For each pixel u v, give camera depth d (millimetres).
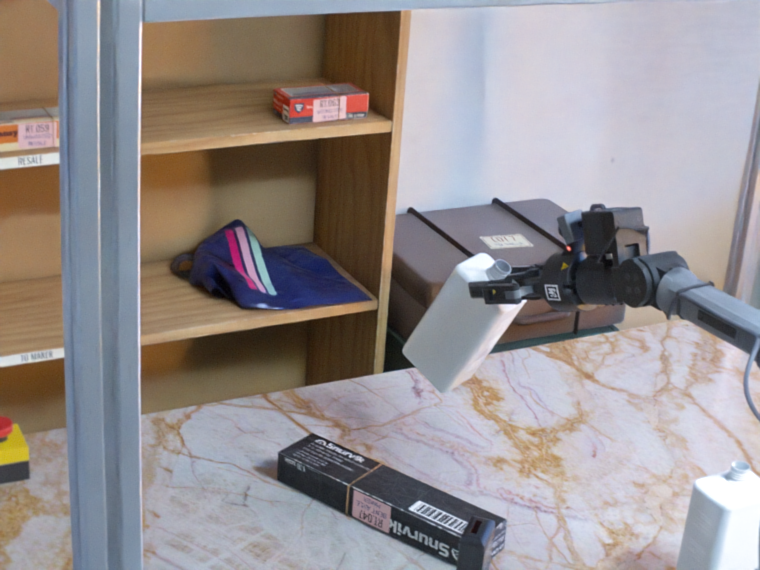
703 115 3089
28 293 2397
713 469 2016
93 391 835
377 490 1812
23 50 2287
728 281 2513
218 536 1771
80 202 783
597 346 2380
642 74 2957
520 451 2030
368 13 2378
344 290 2476
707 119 3100
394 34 2302
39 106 2293
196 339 2677
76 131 765
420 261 2492
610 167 3017
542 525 1850
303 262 2583
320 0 804
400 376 2225
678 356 2365
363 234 2506
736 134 3163
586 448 2051
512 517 1863
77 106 759
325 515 1836
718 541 1610
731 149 3174
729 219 3261
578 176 2983
